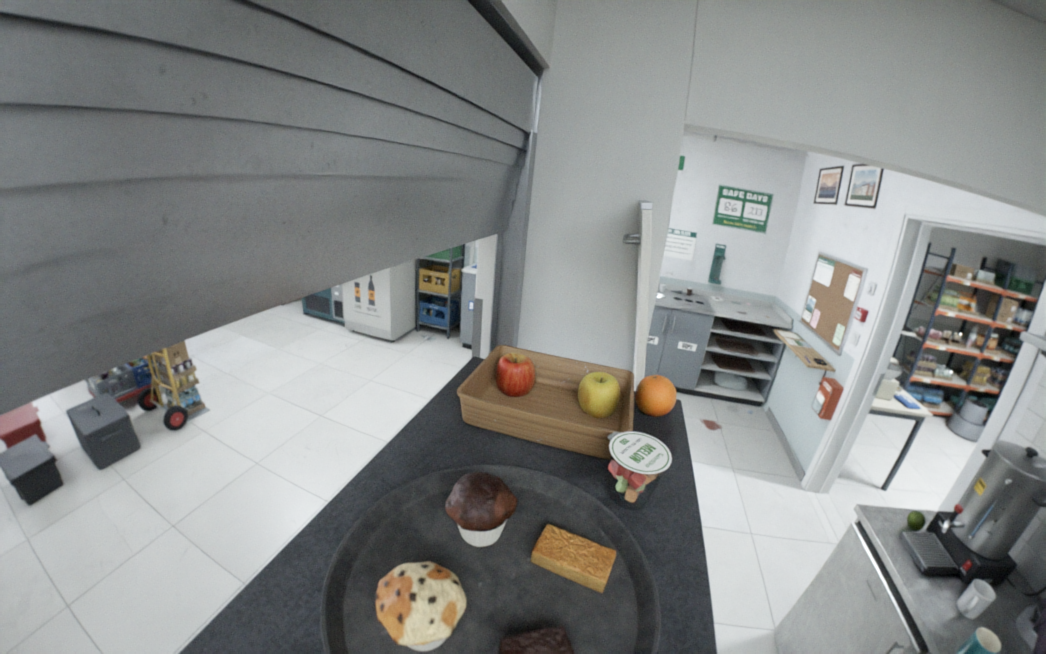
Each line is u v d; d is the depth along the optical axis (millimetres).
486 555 358
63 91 137
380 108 453
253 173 306
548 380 734
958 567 766
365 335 4260
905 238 1784
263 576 285
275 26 268
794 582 1641
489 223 1016
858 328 2153
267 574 288
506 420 555
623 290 1137
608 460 533
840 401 2189
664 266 3955
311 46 314
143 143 202
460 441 543
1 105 108
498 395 673
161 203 232
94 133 167
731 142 3391
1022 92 631
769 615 1472
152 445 1987
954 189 1377
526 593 320
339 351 3800
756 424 3213
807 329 2892
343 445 2469
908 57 733
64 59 132
